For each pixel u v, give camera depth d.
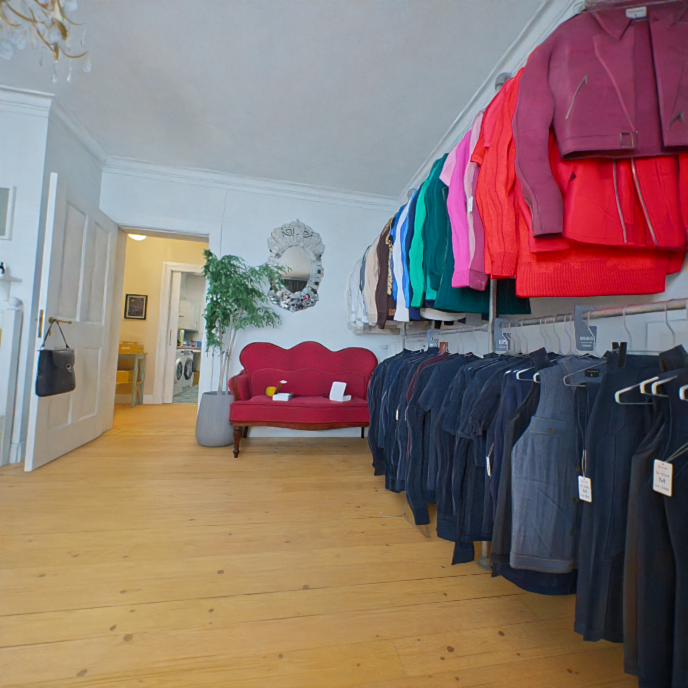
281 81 2.037
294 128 2.459
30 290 2.256
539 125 0.877
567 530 0.885
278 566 1.277
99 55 1.918
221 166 3.022
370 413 2.185
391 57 1.836
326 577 1.228
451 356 1.607
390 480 1.829
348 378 3.125
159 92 2.175
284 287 3.124
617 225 0.886
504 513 0.940
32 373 2.299
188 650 0.905
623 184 0.894
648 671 0.584
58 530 1.445
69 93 2.224
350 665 0.885
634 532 0.611
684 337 0.956
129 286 4.629
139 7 1.633
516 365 1.060
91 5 1.635
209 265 2.874
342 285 3.398
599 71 0.860
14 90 2.208
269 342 3.129
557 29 0.897
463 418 1.146
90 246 2.573
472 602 1.138
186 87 2.122
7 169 2.253
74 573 1.183
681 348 0.637
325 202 3.386
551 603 1.152
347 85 2.042
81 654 0.879
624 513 0.697
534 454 0.884
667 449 0.604
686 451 0.603
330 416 2.623
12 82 2.154
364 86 2.043
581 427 0.823
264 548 1.388
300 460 2.539
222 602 1.082
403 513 1.755
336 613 1.060
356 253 3.438
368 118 2.317
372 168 2.932
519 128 0.882
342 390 2.808
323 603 1.100
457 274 1.277
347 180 3.156
